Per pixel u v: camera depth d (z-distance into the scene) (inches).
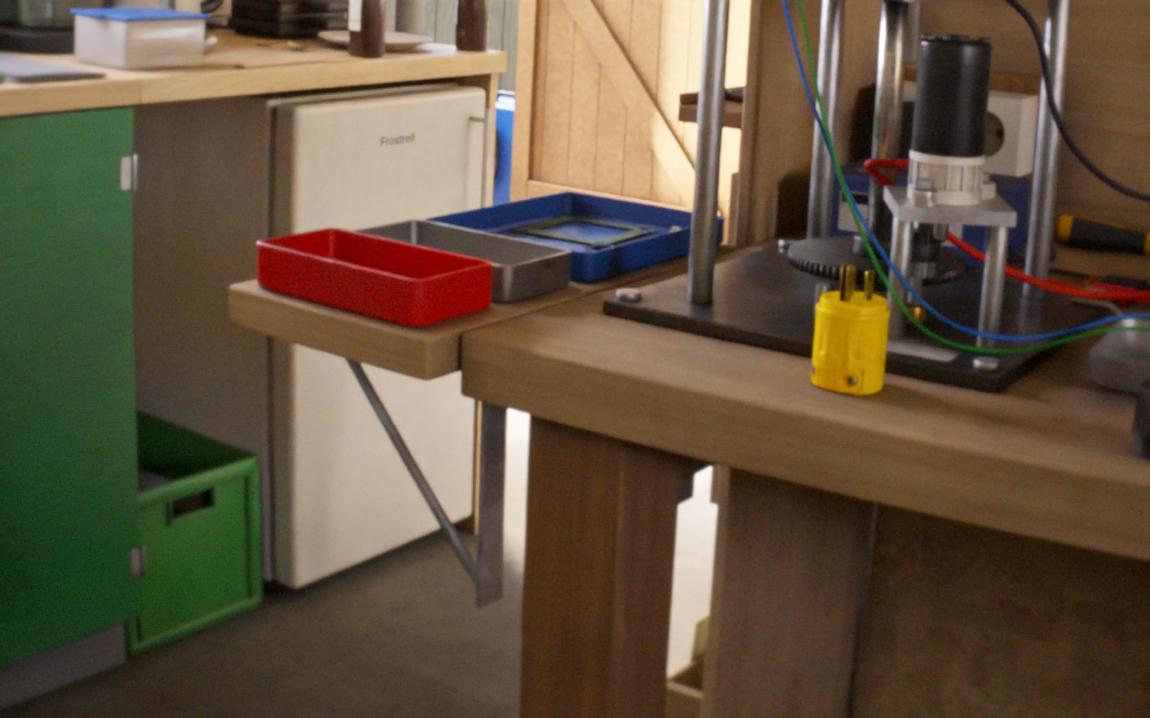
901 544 56.98
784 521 51.71
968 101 34.73
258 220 94.22
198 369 98.26
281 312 37.36
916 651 56.79
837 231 46.34
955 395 32.50
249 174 94.42
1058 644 53.68
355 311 36.45
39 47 88.83
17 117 74.23
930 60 34.94
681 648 94.17
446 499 107.58
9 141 73.88
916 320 35.16
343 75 93.91
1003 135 50.47
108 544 81.02
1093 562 52.90
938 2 55.25
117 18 83.08
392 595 99.15
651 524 36.44
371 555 101.12
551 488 36.19
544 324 36.75
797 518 52.58
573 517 35.89
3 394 74.47
